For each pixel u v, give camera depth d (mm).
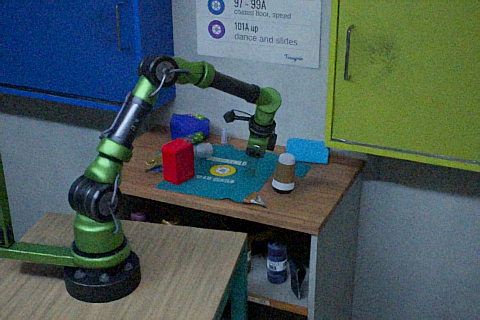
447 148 1910
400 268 2336
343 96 1976
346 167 2180
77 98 2366
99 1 2207
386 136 1969
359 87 1946
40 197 2903
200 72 1591
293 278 2032
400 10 1819
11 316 1494
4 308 1519
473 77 1809
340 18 1892
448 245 2232
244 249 1787
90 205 1468
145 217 2222
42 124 2741
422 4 1790
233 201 1977
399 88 1900
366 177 2257
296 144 2195
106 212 1499
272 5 2158
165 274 1636
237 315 1876
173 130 2297
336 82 1968
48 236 1794
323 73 2179
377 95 1933
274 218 1891
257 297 2038
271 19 2177
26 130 2789
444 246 2239
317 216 1898
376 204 2280
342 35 1908
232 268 1659
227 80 1640
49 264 1676
